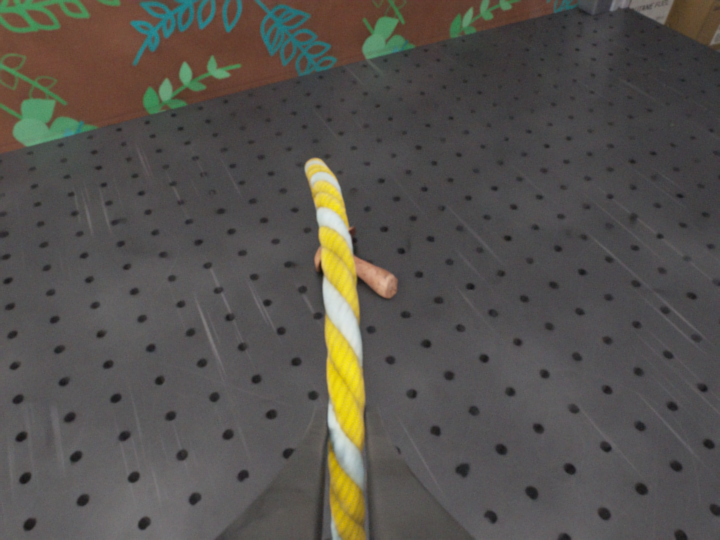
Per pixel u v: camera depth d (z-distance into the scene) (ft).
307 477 0.358
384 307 1.118
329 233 0.525
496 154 1.476
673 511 0.841
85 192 1.370
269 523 0.307
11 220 1.300
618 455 0.903
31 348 1.049
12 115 1.433
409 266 1.195
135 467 0.891
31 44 1.341
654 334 1.070
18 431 0.933
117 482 0.874
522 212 1.315
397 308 1.116
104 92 1.507
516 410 0.960
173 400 0.974
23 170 1.433
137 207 1.330
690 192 1.367
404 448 0.913
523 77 1.762
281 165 1.443
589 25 2.031
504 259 1.209
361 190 1.372
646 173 1.419
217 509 0.845
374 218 1.301
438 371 1.014
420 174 1.416
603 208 1.325
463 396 0.979
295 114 1.629
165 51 1.510
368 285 1.158
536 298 1.133
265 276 1.176
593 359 1.031
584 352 1.042
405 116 1.604
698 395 0.978
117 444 0.917
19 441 0.935
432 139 1.524
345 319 0.464
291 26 1.636
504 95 1.685
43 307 1.118
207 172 1.424
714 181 1.397
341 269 0.488
